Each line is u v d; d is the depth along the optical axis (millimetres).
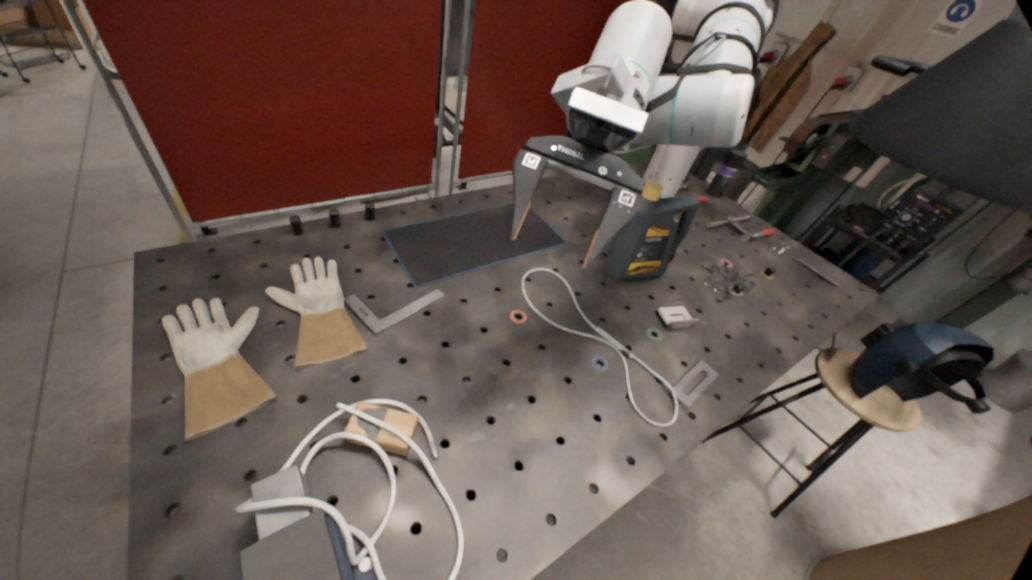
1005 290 2109
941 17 2221
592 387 838
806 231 3015
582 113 435
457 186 2923
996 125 477
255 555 428
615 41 502
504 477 673
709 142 560
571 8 2052
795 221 3116
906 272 2149
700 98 531
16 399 1385
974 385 1103
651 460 740
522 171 480
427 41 1779
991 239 2296
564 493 670
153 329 758
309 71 1608
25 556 1096
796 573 1413
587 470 706
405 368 794
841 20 2576
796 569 1422
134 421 635
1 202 2044
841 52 2617
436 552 578
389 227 1110
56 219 2025
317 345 789
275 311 838
